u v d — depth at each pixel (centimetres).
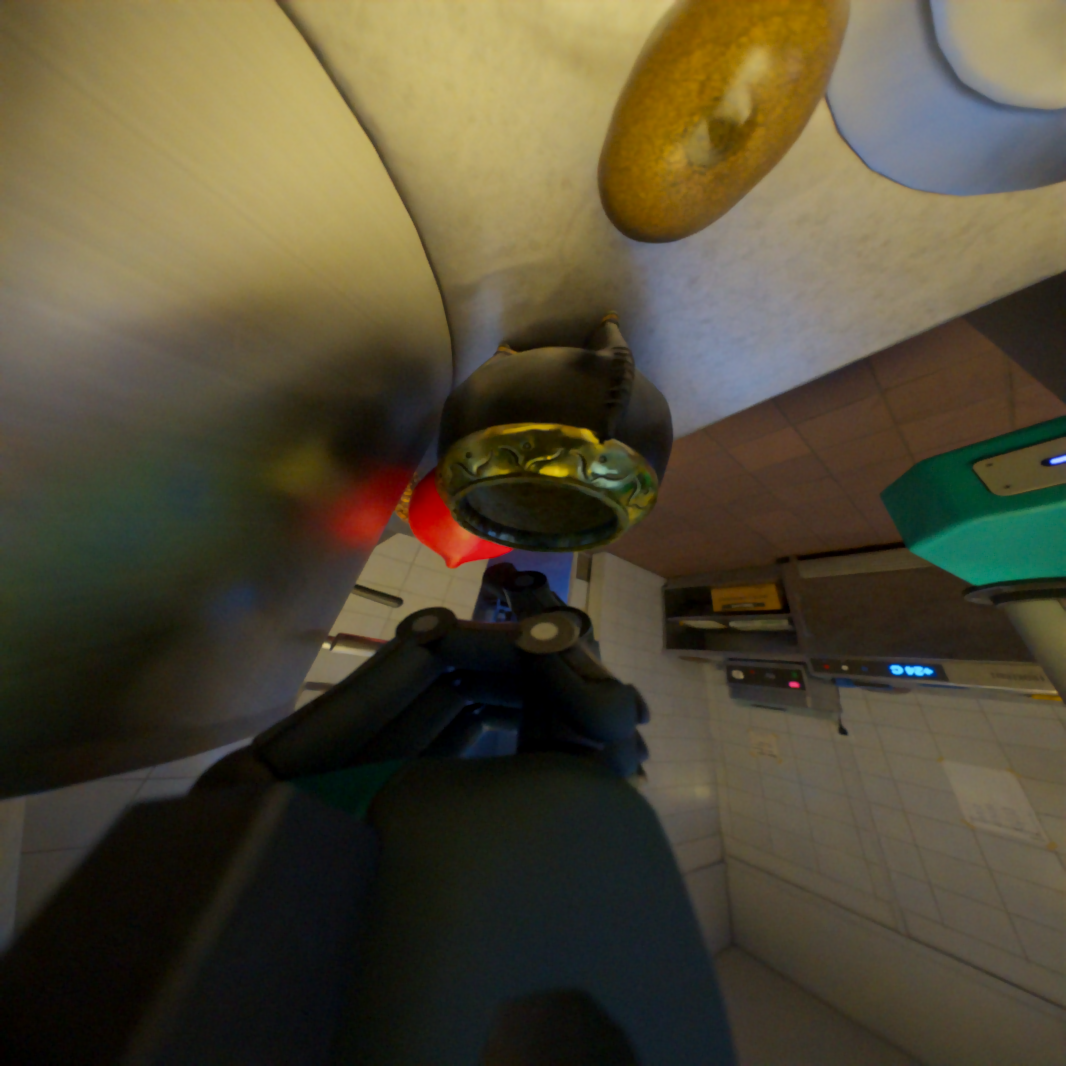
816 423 108.0
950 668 131.3
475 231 11.7
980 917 136.7
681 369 15.6
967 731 161.0
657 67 6.2
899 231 10.3
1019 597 30.0
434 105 9.2
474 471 9.5
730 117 6.2
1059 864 130.9
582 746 6.3
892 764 172.2
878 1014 142.0
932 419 100.9
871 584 161.2
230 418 6.4
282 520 7.7
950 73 7.6
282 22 7.8
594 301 13.3
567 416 8.9
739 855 195.7
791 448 119.8
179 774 87.1
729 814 207.9
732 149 6.6
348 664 118.4
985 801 148.5
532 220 11.2
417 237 11.6
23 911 68.7
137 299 5.2
